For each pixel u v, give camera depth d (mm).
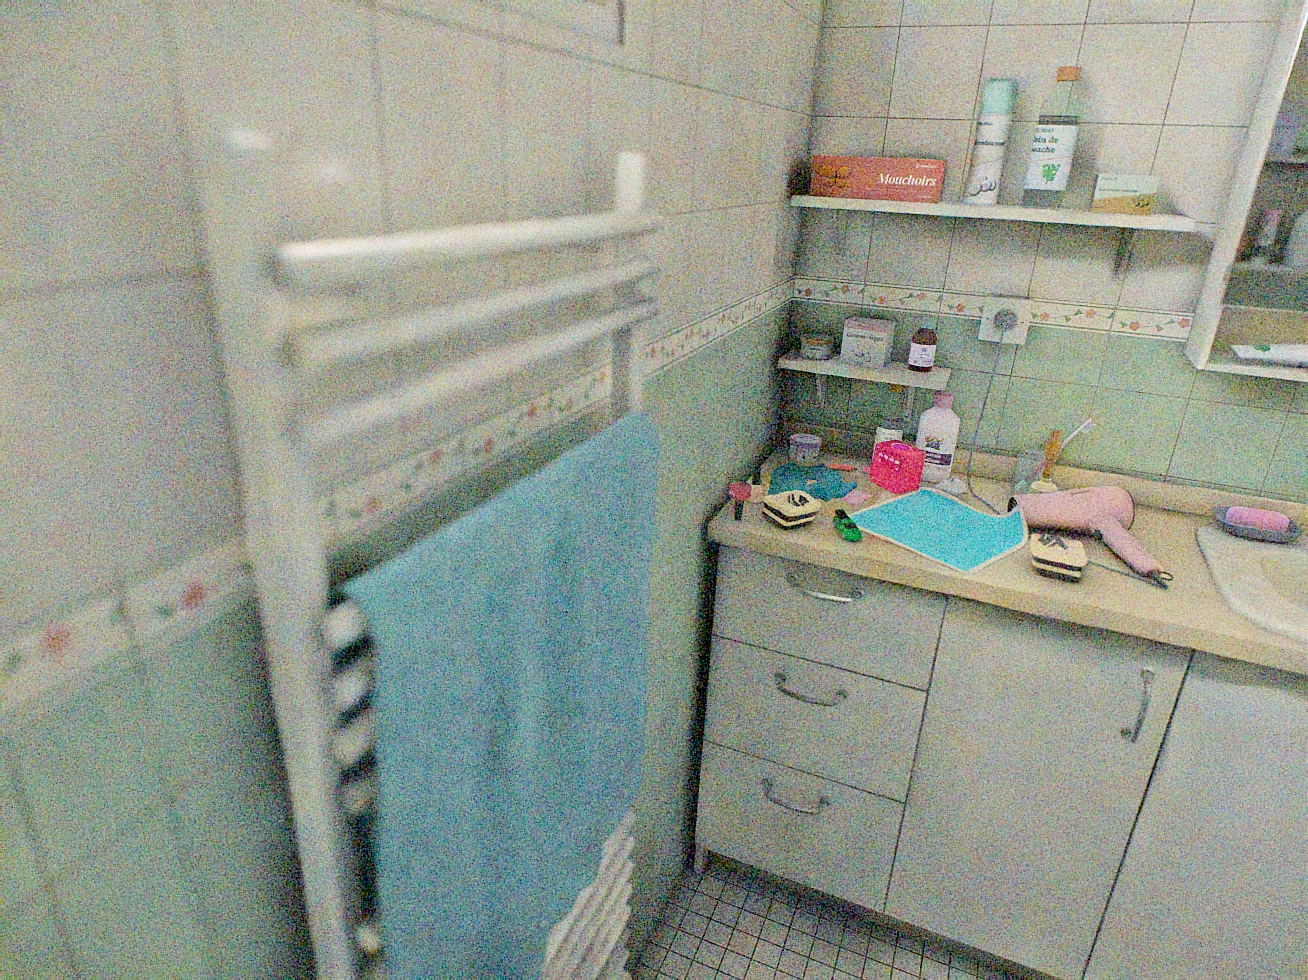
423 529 673
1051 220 1344
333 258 422
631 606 866
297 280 404
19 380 371
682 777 1597
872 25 1486
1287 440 1440
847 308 1667
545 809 784
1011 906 1444
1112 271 1462
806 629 1427
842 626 1397
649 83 904
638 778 1036
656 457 865
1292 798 1196
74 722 426
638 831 1391
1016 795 1370
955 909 1493
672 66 951
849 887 1574
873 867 1536
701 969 1541
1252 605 1176
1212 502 1504
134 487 432
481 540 590
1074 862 1368
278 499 444
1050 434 1446
